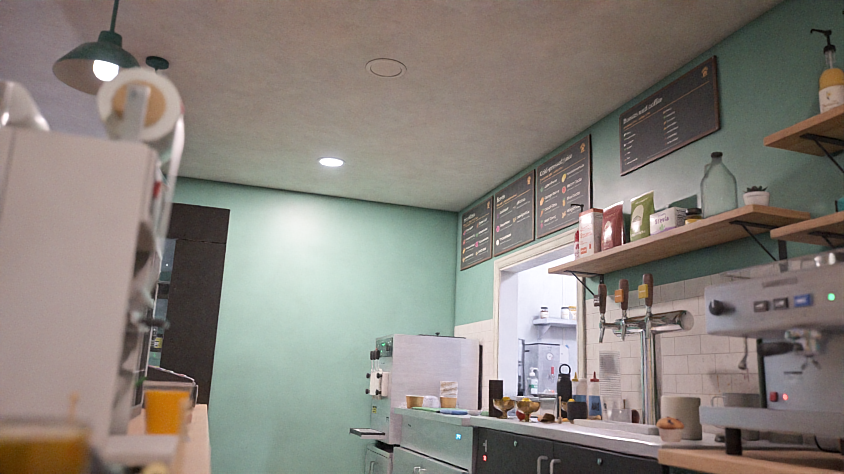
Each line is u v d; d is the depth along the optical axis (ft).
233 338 15.278
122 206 3.117
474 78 10.036
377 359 14.823
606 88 10.174
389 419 14.123
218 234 11.588
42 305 2.932
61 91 11.153
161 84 3.511
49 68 10.322
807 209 7.112
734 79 8.371
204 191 15.723
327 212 16.573
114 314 3.016
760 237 7.690
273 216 16.125
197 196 15.650
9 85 3.140
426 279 17.053
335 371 15.863
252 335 15.424
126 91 3.434
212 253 11.493
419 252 17.138
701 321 8.467
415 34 8.854
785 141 6.632
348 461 15.549
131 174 3.158
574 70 9.651
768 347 4.917
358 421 15.803
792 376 5.621
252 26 8.832
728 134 8.367
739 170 8.120
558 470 7.489
